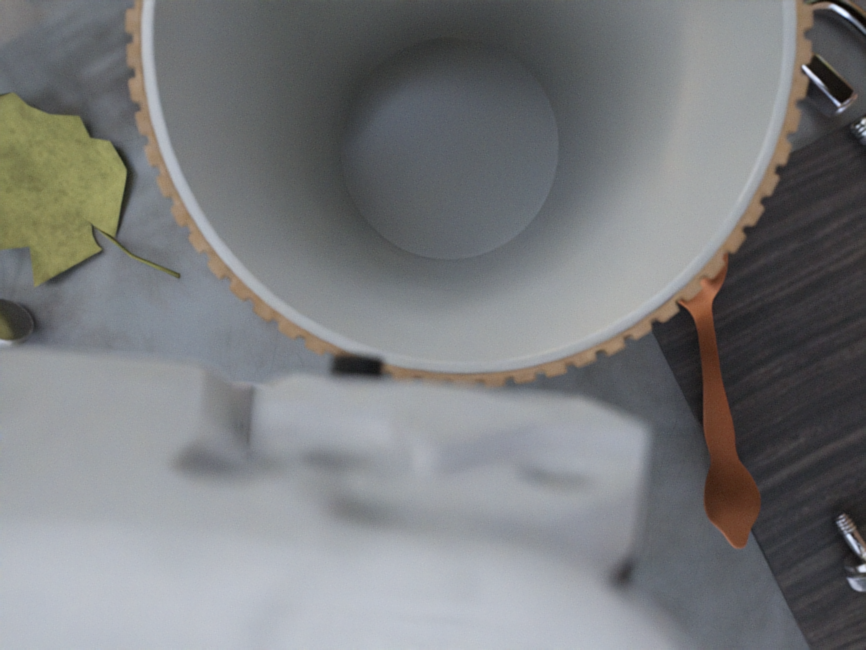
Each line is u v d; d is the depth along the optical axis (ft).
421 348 0.355
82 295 0.702
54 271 0.688
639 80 0.467
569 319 0.370
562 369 0.337
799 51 0.314
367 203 0.673
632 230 0.422
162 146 0.323
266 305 0.335
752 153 0.327
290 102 0.510
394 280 0.515
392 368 0.338
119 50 0.666
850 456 0.702
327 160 0.614
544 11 0.541
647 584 0.738
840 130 0.656
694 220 0.354
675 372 0.693
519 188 0.669
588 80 0.553
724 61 0.363
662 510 0.726
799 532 0.715
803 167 0.662
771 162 0.321
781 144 0.320
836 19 0.652
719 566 0.734
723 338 0.687
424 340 0.371
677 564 0.734
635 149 0.475
